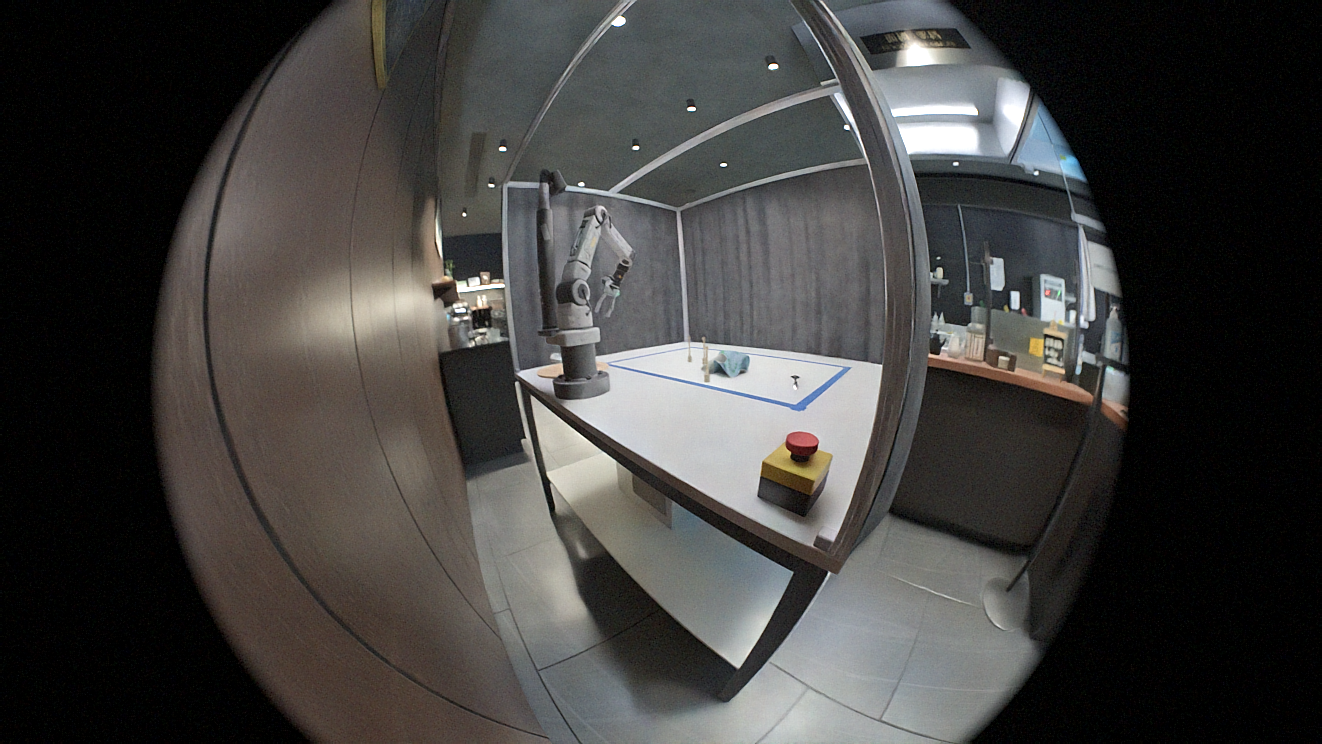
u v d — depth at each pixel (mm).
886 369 141
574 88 1235
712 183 3156
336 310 263
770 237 1185
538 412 2971
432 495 679
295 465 123
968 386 579
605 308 1453
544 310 783
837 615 576
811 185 928
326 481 176
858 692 260
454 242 3892
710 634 502
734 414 561
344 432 258
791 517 254
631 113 1641
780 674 440
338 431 239
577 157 2328
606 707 408
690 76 1152
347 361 303
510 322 1134
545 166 2404
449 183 2156
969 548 479
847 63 69
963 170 907
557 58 885
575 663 560
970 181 906
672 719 362
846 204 826
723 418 546
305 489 129
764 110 547
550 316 788
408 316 835
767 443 425
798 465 264
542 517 1319
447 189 2268
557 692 444
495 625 644
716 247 1491
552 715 360
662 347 1625
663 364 1127
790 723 260
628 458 485
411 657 154
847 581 700
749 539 285
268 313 94
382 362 496
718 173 2835
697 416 569
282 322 121
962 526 578
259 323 80
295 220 109
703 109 1564
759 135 1860
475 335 4247
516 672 490
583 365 748
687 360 1179
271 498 71
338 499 191
